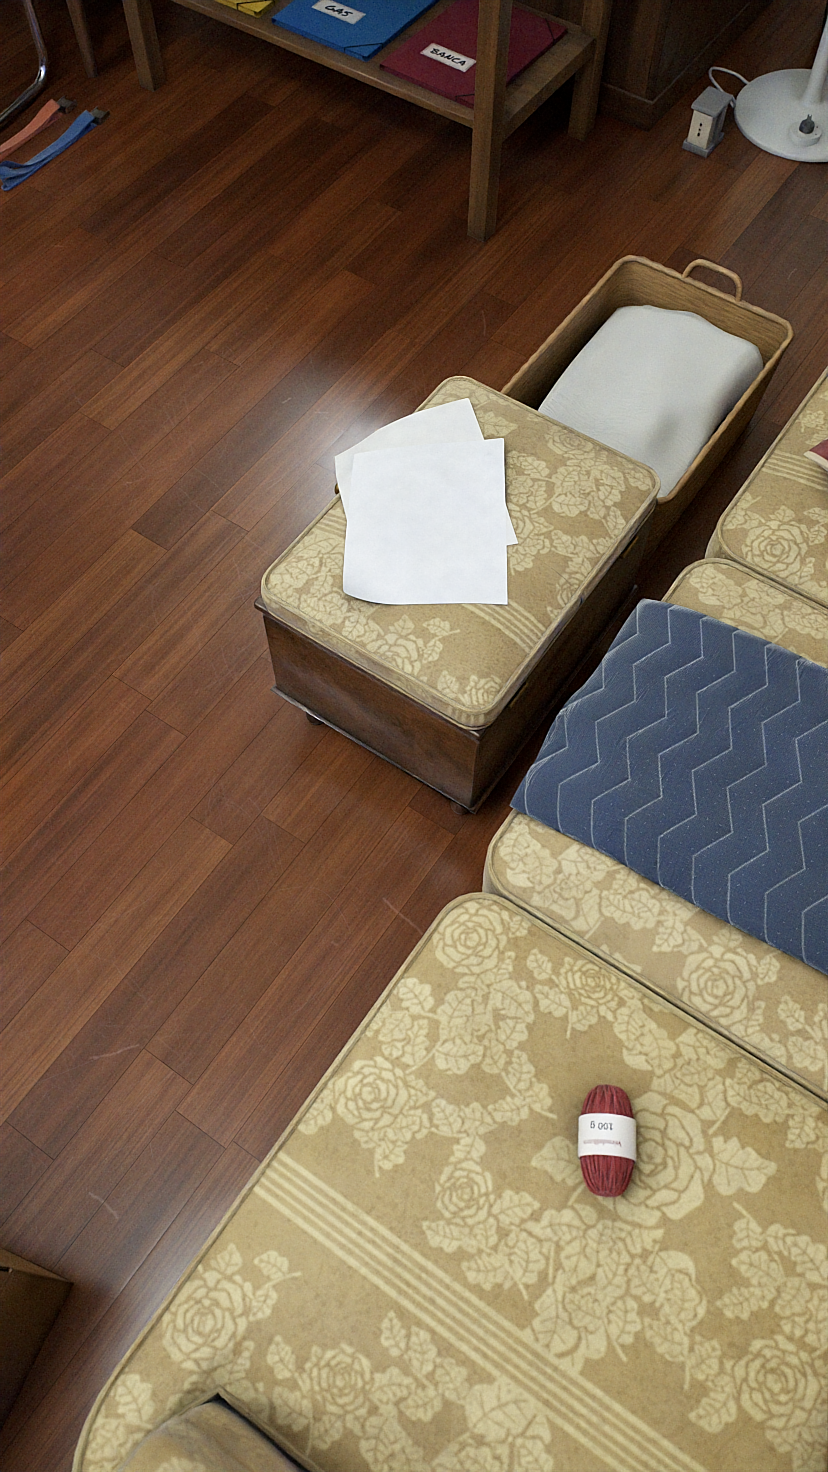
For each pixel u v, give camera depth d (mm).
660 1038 1209
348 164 2530
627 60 2492
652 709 1374
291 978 1649
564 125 2598
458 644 1458
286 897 1709
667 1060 1196
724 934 1256
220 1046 1603
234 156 2542
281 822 1767
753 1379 1053
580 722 1376
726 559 1507
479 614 1474
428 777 1663
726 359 1990
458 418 1642
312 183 2498
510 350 2256
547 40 2363
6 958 1662
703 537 2035
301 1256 1104
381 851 1745
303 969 1656
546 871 1297
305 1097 1570
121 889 1714
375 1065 1200
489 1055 1195
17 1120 1554
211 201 2468
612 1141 1099
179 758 1820
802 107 2569
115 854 1741
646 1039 1208
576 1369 1057
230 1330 1078
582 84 2466
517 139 2574
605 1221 1119
